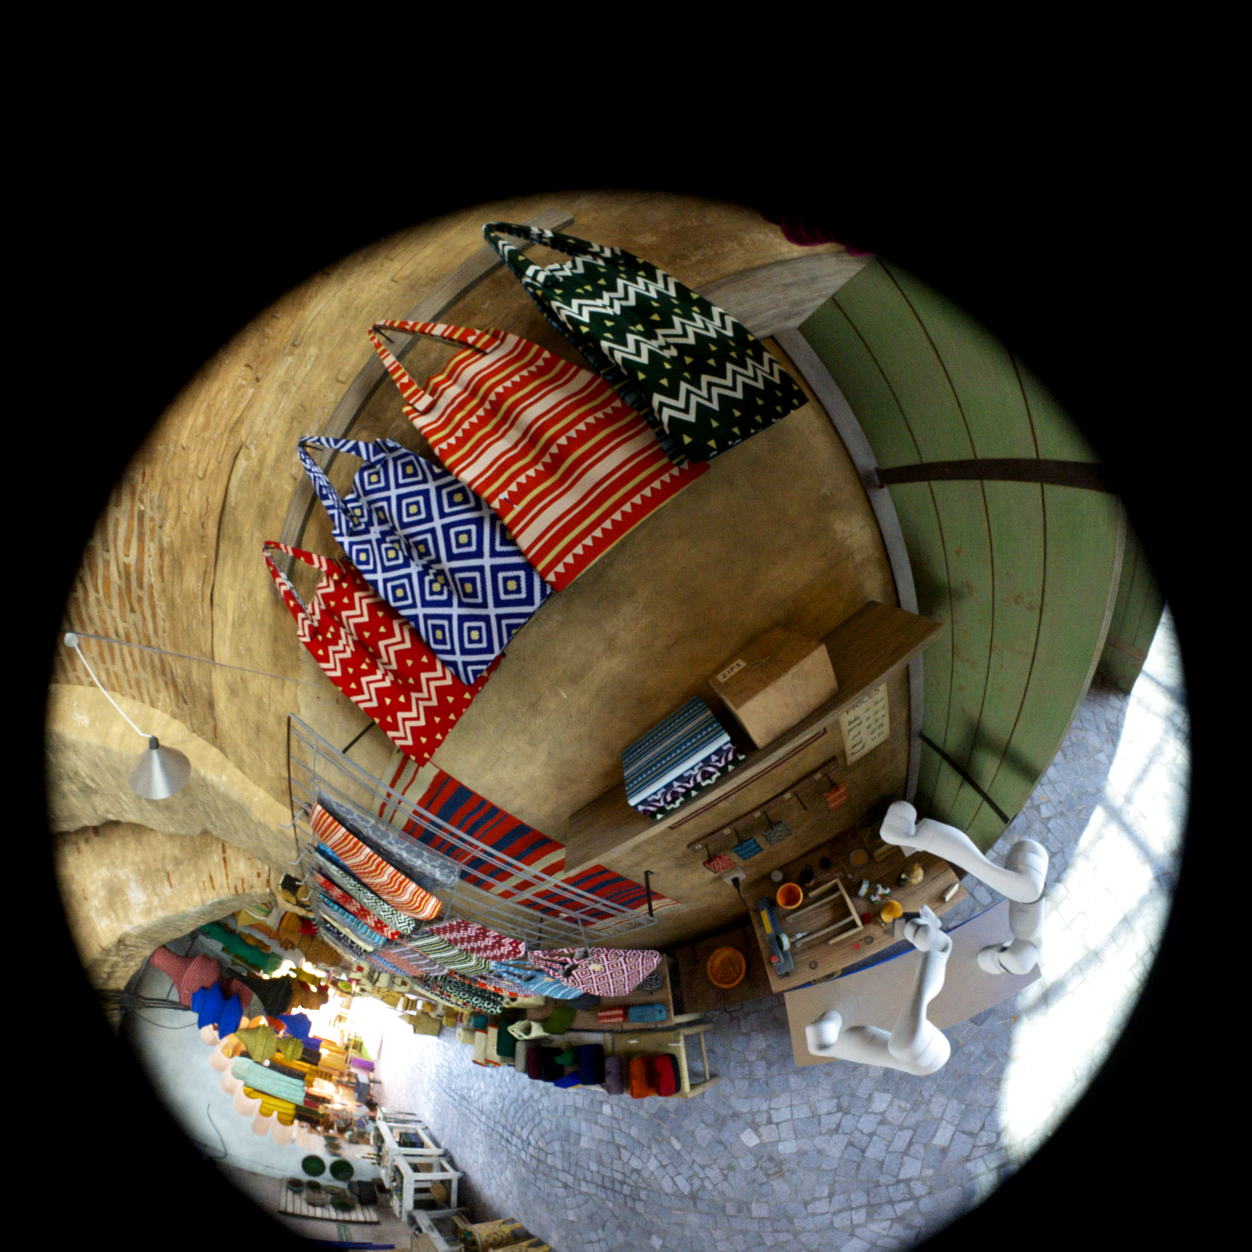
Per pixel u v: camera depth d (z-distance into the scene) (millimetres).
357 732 594
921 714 612
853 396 141
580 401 199
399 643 402
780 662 399
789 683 386
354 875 557
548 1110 1412
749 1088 921
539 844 881
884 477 234
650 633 507
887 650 353
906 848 520
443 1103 1941
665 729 572
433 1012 3111
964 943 413
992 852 725
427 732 490
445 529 290
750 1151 596
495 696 576
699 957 1440
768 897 1090
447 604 373
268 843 833
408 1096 2337
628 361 142
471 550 314
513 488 265
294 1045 1024
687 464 260
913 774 796
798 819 907
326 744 379
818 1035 455
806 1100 684
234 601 282
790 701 408
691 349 134
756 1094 870
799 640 392
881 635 375
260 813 678
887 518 302
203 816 585
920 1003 232
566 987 1190
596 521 307
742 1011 1320
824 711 406
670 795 518
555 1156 1007
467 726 614
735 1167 547
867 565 386
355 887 509
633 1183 660
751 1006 1306
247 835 778
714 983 1235
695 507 357
